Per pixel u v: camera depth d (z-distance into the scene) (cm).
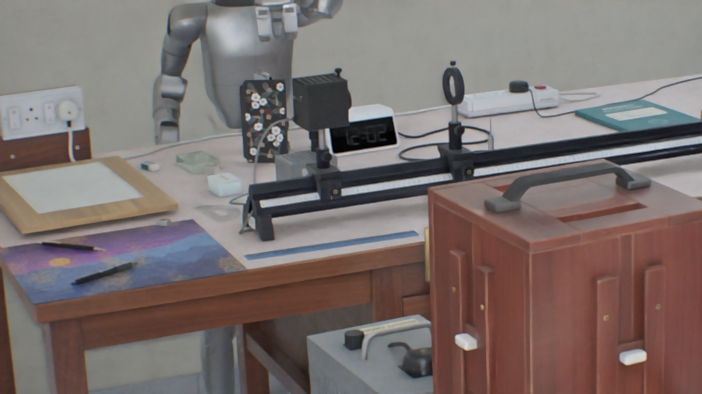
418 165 323.2
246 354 388.7
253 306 299.4
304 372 363.3
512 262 172.7
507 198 179.5
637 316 177.1
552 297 171.7
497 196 183.7
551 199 182.2
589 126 381.3
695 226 177.7
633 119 381.4
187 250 304.6
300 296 302.6
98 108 429.1
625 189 185.1
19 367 437.3
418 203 328.8
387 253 304.0
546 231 171.8
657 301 176.4
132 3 425.9
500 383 179.1
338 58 452.6
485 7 466.4
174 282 289.1
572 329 173.8
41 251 305.8
